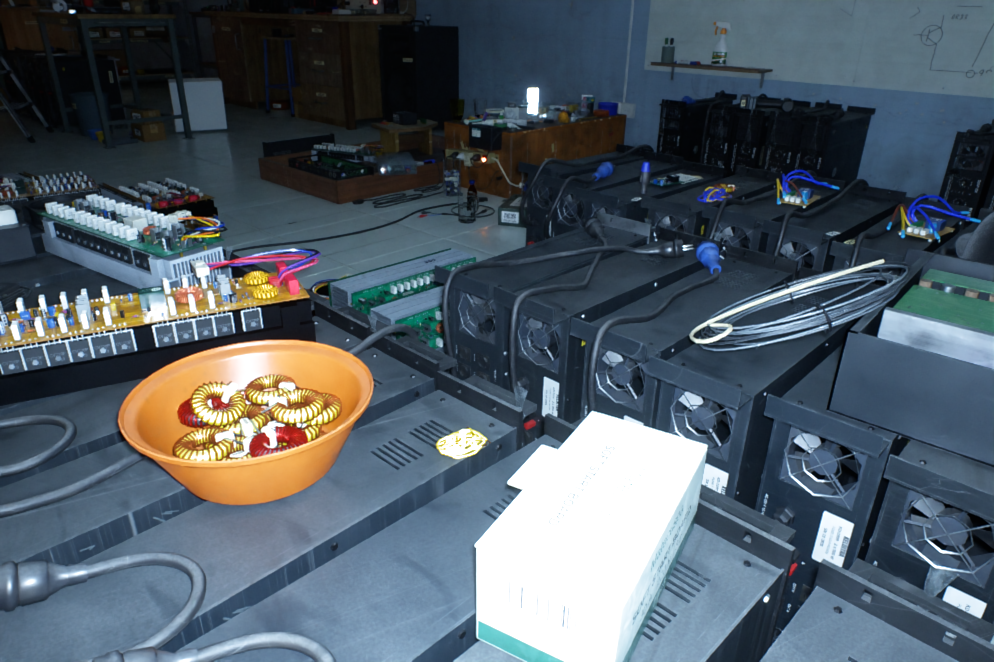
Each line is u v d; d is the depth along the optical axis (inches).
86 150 185.94
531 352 48.11
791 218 65.35
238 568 24.02
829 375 37.35
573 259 53.85
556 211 78.29
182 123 209.14
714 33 160.21
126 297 37.71
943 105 134.00
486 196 147.61
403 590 23.23
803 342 41.01
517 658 20.87
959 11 127.83
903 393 31.24
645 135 180.69
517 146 142.78
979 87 129.08
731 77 160.76
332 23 211.24
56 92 205.72
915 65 135.00
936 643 21.33
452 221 130.23
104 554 24.53
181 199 108.28
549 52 193.93
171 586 23.24
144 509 26.74
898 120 139.98
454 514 26.73
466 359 52.43
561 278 50.05
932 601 22.78
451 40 211.36
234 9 260.49
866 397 32.38
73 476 28.50
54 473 28.66
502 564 19.55
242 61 254.32
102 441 30.96
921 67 134.42
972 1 126.11
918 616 21.48
